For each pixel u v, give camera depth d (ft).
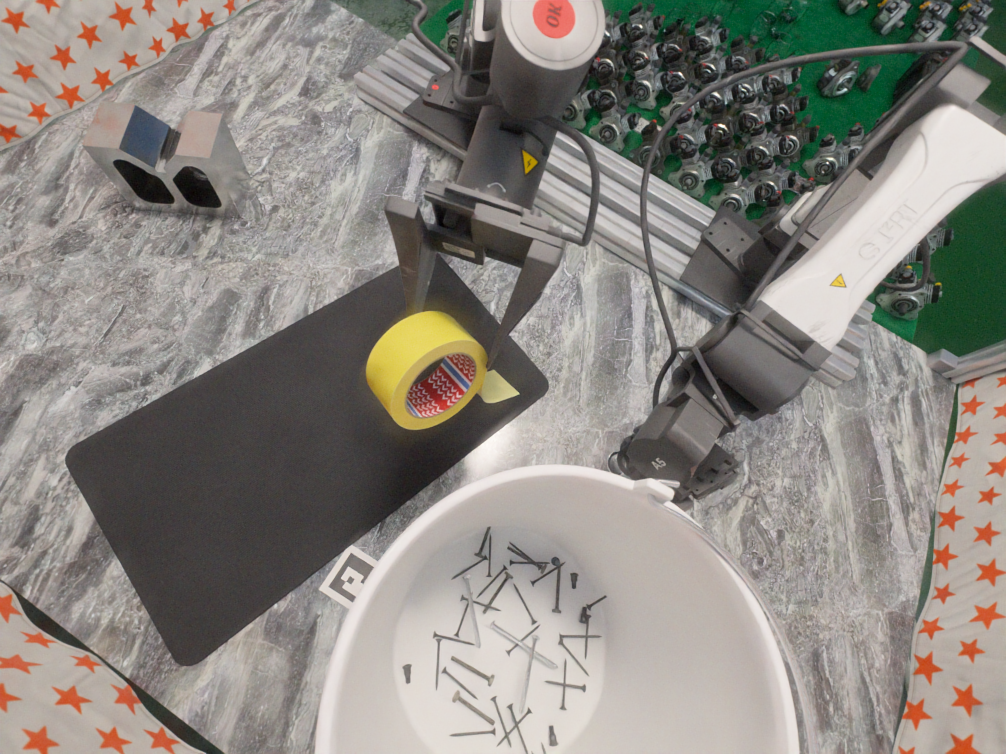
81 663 1.511
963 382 2.619
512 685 1.732
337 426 1.996
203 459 1.864
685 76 6.196
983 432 2.361
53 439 1.822
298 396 2.018
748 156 5.658
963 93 1.043
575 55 0.804
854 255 1.124
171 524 1.761
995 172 1.051
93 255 2.133
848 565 2.128
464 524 1.579
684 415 1.250
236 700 1.603
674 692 1.381
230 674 1.628
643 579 1.499
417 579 1.817
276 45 2.818
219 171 2.065
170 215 2.272
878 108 7.172
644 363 2.368
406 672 1.672
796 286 1.159
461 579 1.842
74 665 1.482
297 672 1.660
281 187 2.434
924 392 2.575
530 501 1.447
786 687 1.024
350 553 1.830
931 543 5.058
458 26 5.759
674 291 2.573
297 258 2.290
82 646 2.799
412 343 1.083
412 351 1.071
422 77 2.745
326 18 2.977
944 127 1.064
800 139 6.044
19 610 1.593
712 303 2.514
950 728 1.752
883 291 5.707
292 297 2.207
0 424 1.813
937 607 2.056
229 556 1.750
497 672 1.740
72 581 1.659
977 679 1.757
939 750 1.733
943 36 8.341
